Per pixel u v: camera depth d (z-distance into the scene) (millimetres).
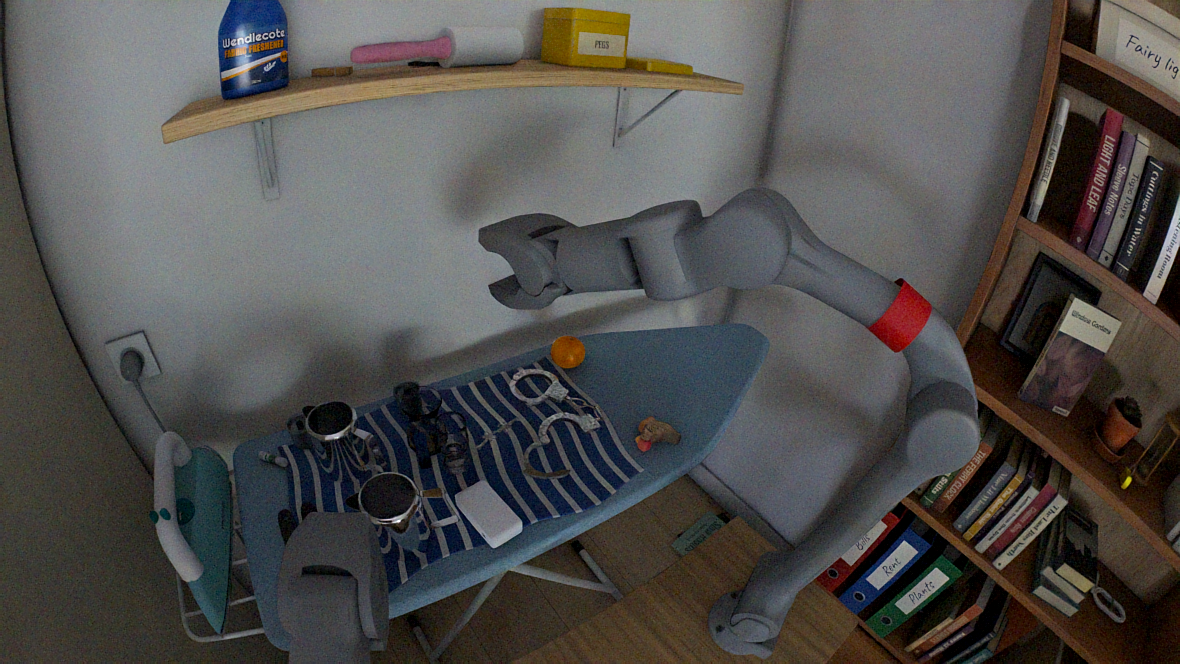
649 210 388
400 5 529
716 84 672
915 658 705
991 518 582
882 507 356
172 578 495
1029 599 475
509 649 1126
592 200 902
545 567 1377
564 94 751
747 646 526
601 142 844
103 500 383
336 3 478
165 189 453
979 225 729
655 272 382
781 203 338
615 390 817
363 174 629
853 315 318
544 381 820
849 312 319
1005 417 536
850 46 850
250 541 479
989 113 640
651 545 1472
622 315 1123
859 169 939
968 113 679
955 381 302
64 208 353
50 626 161
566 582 1035
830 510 1214
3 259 246
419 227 726
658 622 579
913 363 317
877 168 900
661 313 1209
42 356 320
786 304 1219
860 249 993
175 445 463
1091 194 373
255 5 343
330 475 580
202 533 424
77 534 288
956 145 725
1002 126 625
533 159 784
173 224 481
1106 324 418
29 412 265
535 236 512
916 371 319
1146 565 361
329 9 477
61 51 259
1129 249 324
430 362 869
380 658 1031
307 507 539
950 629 639
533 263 470
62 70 273
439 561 519
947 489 663
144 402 542
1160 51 196
